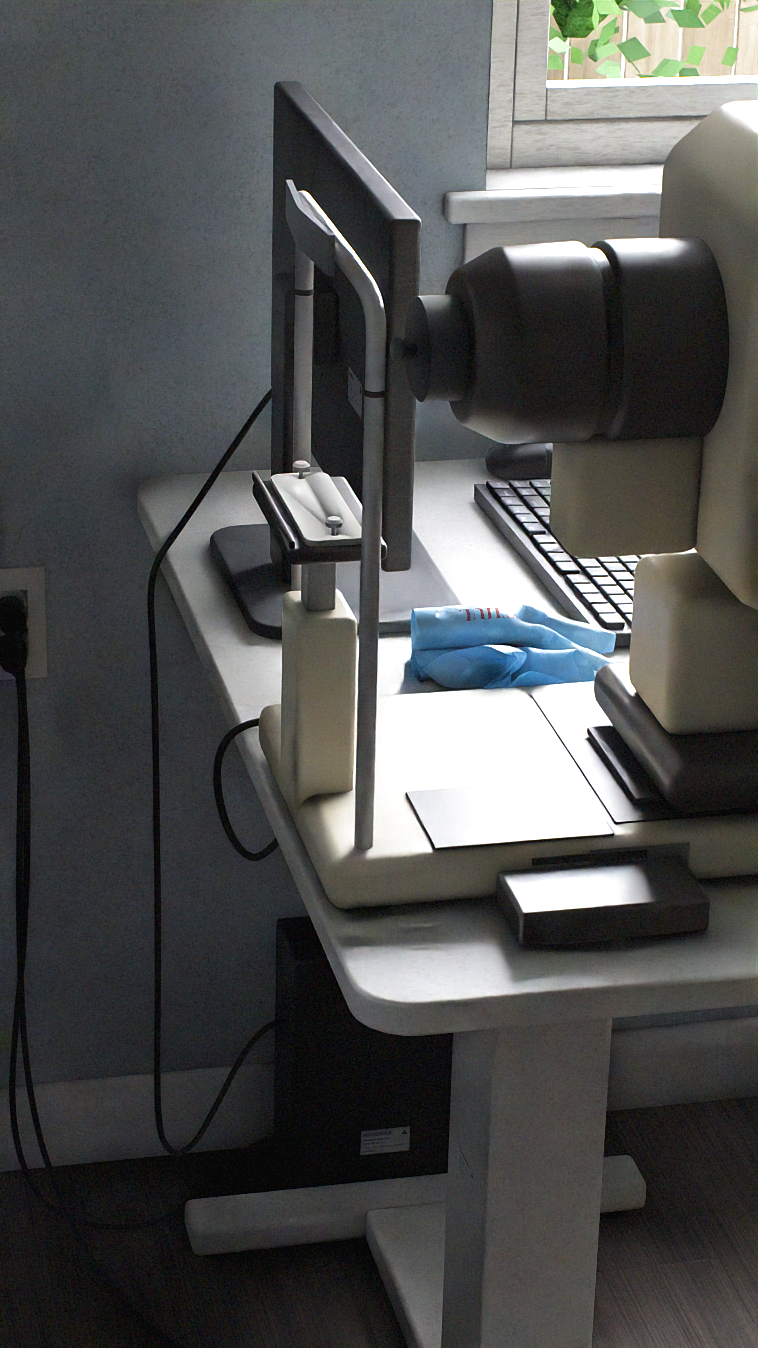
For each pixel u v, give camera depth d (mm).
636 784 2108
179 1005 3102
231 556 2596
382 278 2262
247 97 2745
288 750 2111
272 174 2779
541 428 1974
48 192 2739
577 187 2848
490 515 2720
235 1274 2964
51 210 2747
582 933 1991
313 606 2063
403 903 2033
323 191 2452
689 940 2012
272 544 2567
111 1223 3039
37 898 3018
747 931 2026
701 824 2072
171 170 2756
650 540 2046
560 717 2224
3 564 2871
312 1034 2975
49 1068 3098
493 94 2873
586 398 1958
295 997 2955
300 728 2078
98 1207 3064
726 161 1996
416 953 1987
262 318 2831
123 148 2739
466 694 2262
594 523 2031
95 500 2866
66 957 3052
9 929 3025
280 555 2535
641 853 2052
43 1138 3115
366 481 1922
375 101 2773
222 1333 2875
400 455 2296
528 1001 1943
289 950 2965
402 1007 1928
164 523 2698
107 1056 3107
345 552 1991
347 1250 3006
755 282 1914
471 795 2099
